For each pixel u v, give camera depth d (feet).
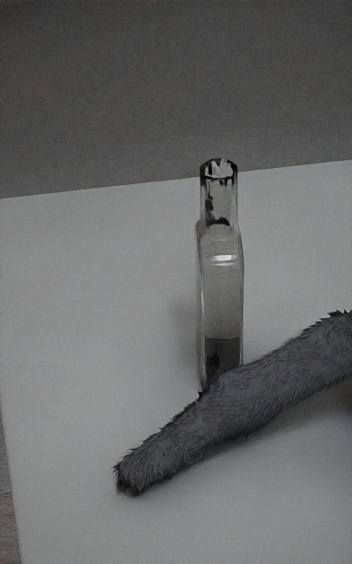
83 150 3.912
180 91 3.861
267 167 4.042
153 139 3.930
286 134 3.992
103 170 3.957
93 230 2.914
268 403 2.373
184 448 2.343
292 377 2.364
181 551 2.255
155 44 3.772
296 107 3.950
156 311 2.712
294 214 2.946
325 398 2.520
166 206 2.975
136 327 2.677
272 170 3.071
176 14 3.734
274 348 2.625
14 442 2.448
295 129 3.988
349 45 3.870
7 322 2.694
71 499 2.344
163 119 3.900
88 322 2.690
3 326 2.685
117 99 3.843
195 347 2.631
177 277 2.791
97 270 2.812
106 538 2.278
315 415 2.487
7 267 2.824
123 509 2.325
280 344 2.633
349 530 2.283
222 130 3.951
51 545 2.269
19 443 2.446
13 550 2.256
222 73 3.853
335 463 2.397
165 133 3.926
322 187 3.019
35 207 2.980
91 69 3.781
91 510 2.325
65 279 2.792
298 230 2.903
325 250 2.850
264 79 3.884
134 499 2.342
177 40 3.776
